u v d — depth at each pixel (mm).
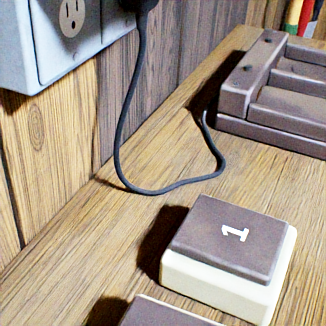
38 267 443
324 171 589
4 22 301
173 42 692
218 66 834
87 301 414
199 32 785
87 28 359
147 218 505
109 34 395
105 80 526
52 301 412
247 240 410
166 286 423
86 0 346
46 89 418
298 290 435
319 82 676
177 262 403
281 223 430
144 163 586
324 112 654
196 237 410
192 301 419
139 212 512
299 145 608
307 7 1457
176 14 669
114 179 557
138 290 426
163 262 407
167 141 629
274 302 376
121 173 508
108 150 592
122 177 511
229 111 627
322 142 593
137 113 645
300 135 603
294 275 449
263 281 379
